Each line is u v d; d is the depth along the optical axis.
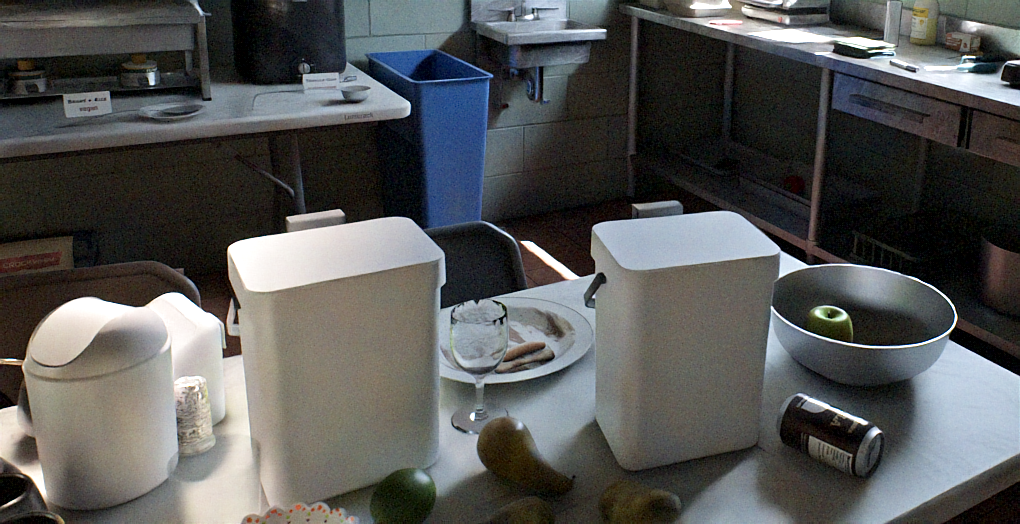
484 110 3.088
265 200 3.275
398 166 3.207
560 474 1.018
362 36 3.350
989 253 2.711
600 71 3.989
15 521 0.845
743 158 4.036
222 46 3.082
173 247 3.129
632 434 1.053
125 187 3.003
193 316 1.112
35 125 2.286
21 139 2.176
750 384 1.099
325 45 2.908
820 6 3.602
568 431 1.142
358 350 0.967
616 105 4.078
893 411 1.229
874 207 3.459
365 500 0.995
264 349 0.915
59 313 0.952
